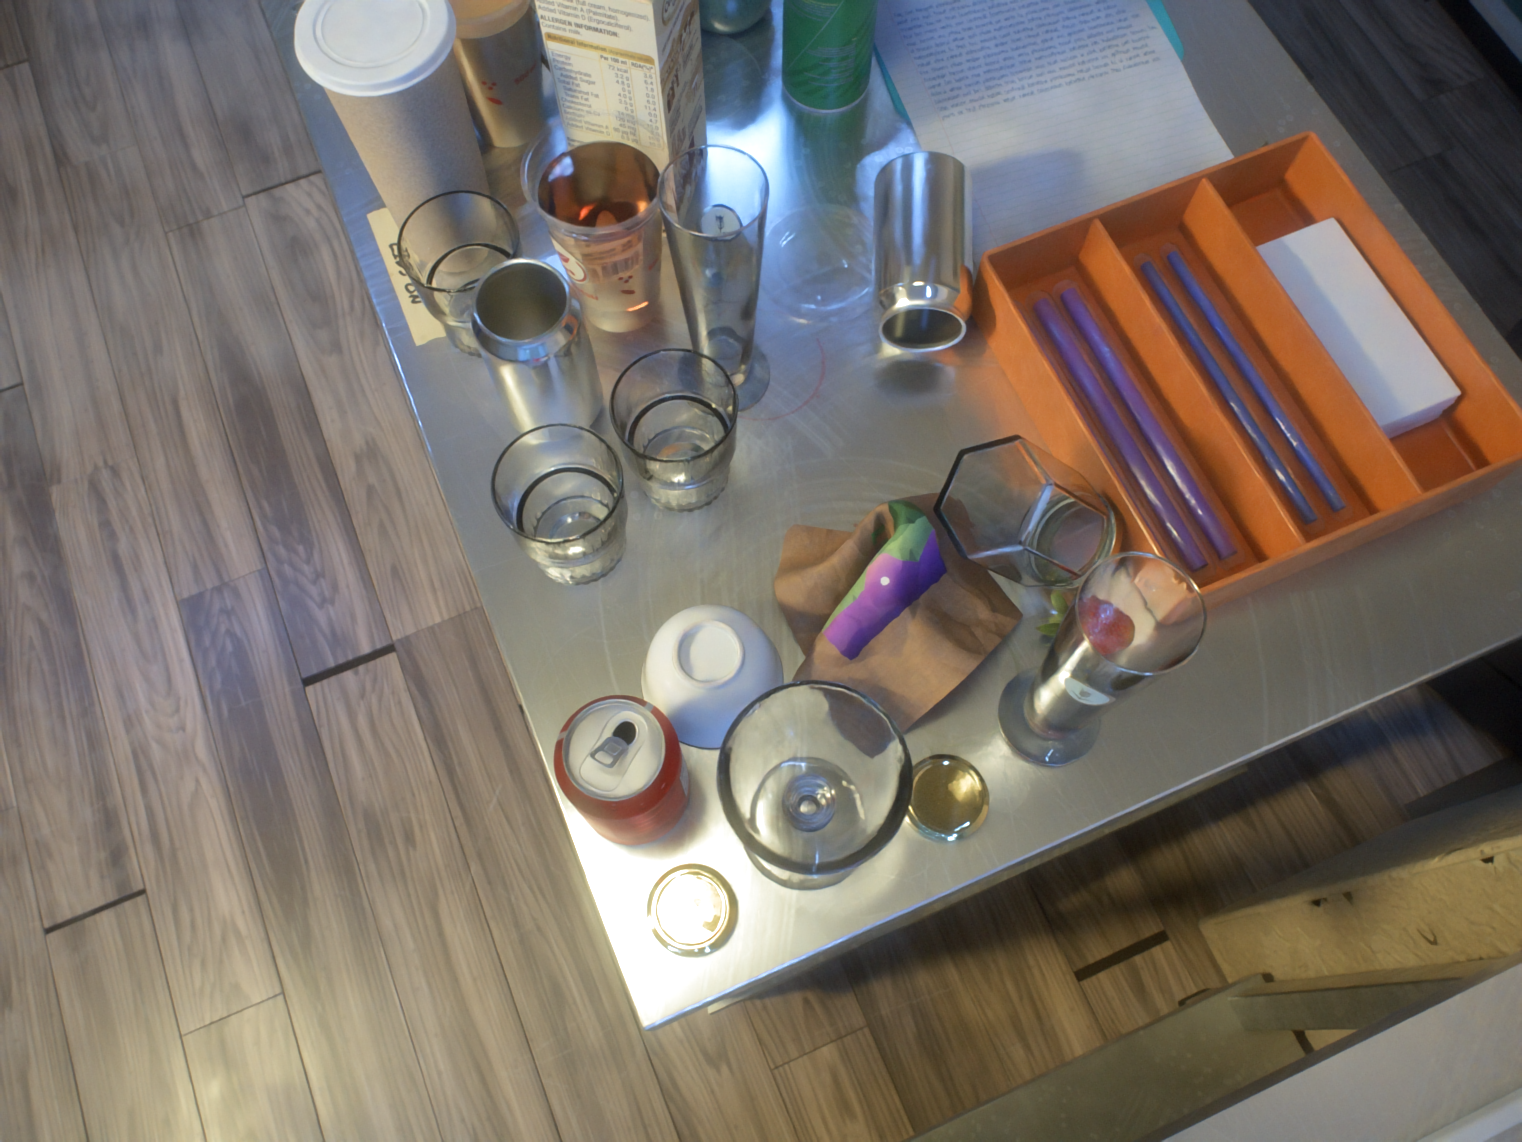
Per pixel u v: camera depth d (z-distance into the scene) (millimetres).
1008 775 714
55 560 1698
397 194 761
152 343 1823
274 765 1591
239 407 1783
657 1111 1440
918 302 762
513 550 767
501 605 754
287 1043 1469
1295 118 884
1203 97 892
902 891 690
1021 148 876
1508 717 1520
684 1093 1446
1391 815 1557
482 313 726
